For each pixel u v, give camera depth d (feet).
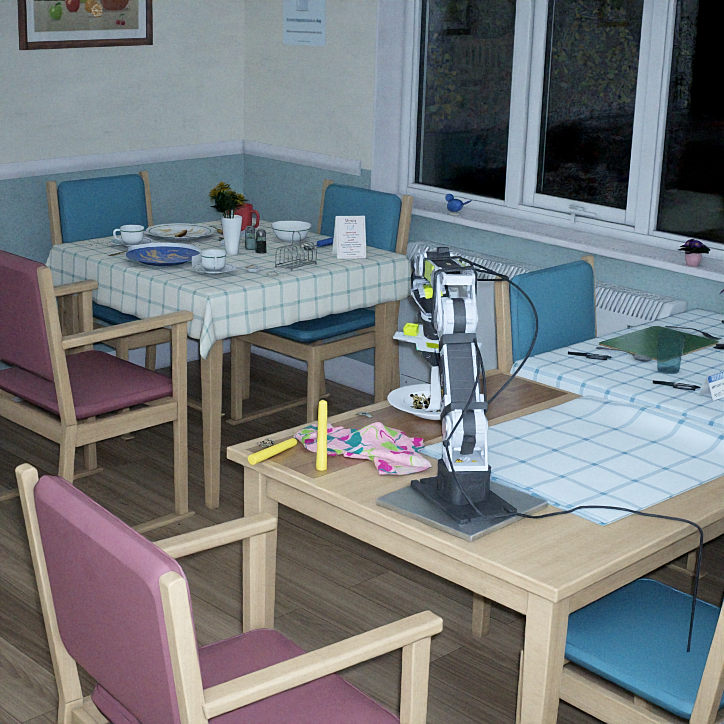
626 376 11.340
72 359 14.365
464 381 8.602
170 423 16.991
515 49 16.171
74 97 17.186
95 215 16.948
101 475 15.269
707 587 12.997
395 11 17.166
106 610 7.116
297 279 14.387
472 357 8.669
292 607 12.365
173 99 18.292
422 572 13.145
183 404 13.812
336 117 17.871
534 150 16.308
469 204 17.138
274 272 14.413
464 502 8.456
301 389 18.452
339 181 18.064
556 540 8.160
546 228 16.039
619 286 15.037
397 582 12.921
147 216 17.612
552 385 11.392
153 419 13.590
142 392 13.558
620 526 8.387
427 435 9.850
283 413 17.486
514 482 8.939
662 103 14.850
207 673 8.246
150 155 18.173
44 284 12.262
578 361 11.717
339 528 9.015
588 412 10.387
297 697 8.012
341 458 9.356
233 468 15.601
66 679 8.107
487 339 16.123
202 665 8.352
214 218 19.293
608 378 11.271
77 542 7.173
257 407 17.680
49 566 7.671
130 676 7.114
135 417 13.415
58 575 7.588
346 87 17.629
